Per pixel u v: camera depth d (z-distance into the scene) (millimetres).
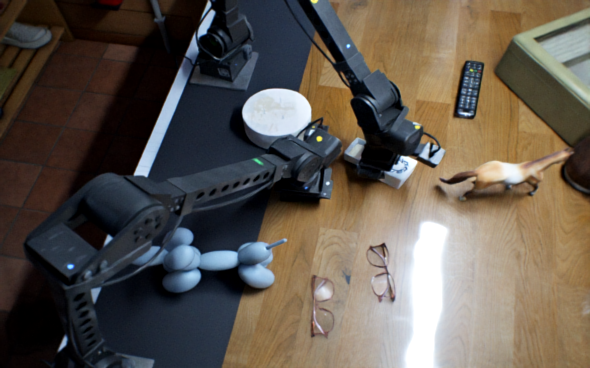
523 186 1205
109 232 605
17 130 2159
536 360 1017
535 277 1099
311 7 920
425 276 1103
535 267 1109
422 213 1175
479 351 1027
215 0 1127
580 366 1010
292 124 1215
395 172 1176
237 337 1046
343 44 955
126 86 2264
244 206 1191
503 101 1324
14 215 1969
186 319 1066
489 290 1086
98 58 2347
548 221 1161
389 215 1173
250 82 1367
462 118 1300
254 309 1073
